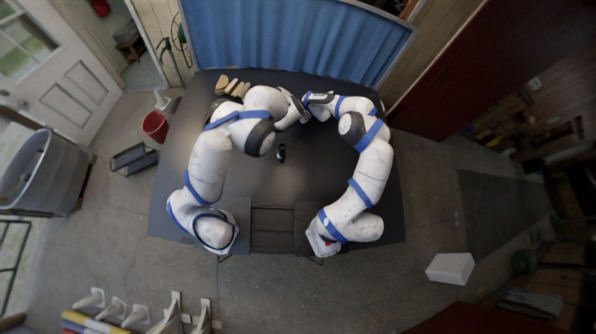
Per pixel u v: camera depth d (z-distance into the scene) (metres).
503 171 3.084
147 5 0.808
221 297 1.214
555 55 0.544
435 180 2.180
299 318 1.265
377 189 0.489
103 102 1.391
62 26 0.578
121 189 1.311
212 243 0.443
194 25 0.794
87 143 1.277
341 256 1.577
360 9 0.768
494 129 2.355
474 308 1.141
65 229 0.899
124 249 1.101
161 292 1.065
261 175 0.956
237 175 0.929
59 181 0.796
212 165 0.373
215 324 1.055
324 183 1.008
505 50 0.746
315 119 1.161
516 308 0.934
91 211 1.095
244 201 0.862
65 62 0.734
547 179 4.995
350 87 1.365
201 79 1.129
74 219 0.981
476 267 1.766
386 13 0.729
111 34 1.340
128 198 1.306
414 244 1.749
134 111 1.670
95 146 1.355
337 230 0.514
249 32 0.951
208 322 1.013
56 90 0.737
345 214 0.516
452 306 1.397
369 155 0.488
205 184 0.386
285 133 1.079
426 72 1.323
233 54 1.126
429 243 1.788
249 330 1.127
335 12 0.818
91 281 0.830
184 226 0.443
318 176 1.017
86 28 0.945
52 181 0.723
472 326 0.888
